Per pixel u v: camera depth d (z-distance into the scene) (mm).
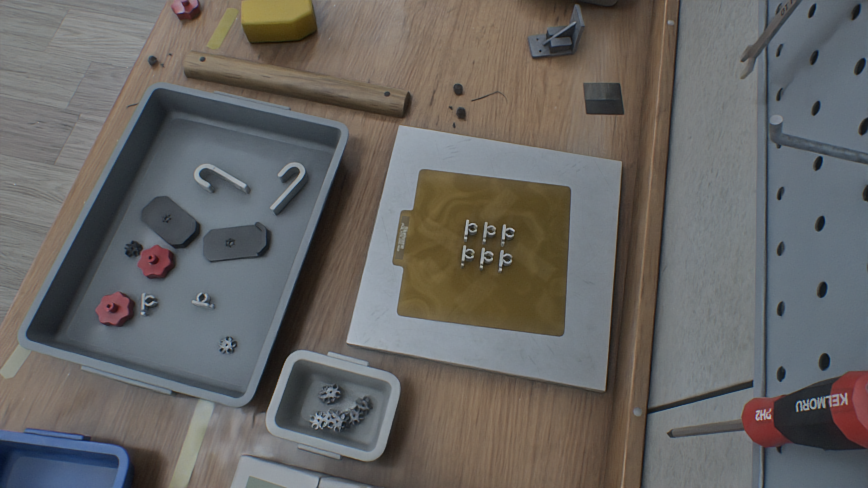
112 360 604
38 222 1662
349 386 615
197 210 691
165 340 633
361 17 808
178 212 687
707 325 465
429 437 601
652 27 793
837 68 323
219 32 796
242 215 689
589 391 620
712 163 526
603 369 611
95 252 664
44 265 668
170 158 717
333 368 588
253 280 659
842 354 270
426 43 792
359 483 548
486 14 813
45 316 614
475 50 789
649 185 648
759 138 397
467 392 619
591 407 614
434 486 584
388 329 625
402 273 649
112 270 662
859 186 283
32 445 556
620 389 596
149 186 703
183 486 581
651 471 518
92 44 1902
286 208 693
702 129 570
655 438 525
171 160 716
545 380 607
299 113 695
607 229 672
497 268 651
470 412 611
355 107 747
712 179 518
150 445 596
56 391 615
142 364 620
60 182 1711
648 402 563
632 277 638
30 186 1705
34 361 627
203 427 603
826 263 297
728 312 432
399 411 611
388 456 594
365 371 582
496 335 624
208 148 723
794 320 315
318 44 790
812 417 208
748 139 459
